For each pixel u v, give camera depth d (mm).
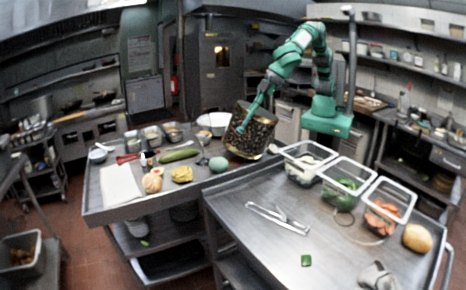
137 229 808
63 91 2280
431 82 1300
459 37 735
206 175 799
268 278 560
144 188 652
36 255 652
